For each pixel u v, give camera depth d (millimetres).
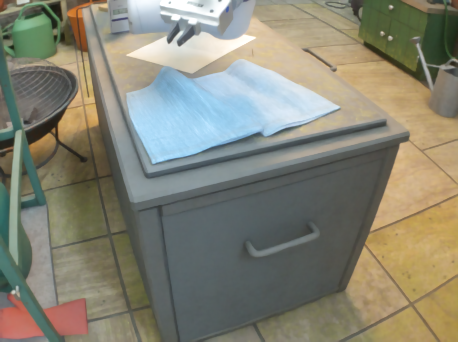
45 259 952
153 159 616
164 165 611
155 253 670
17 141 898
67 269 1110
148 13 672
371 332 968
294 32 2795
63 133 1680
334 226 850
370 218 888
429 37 2075
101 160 1534
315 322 1001
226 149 649
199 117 696
